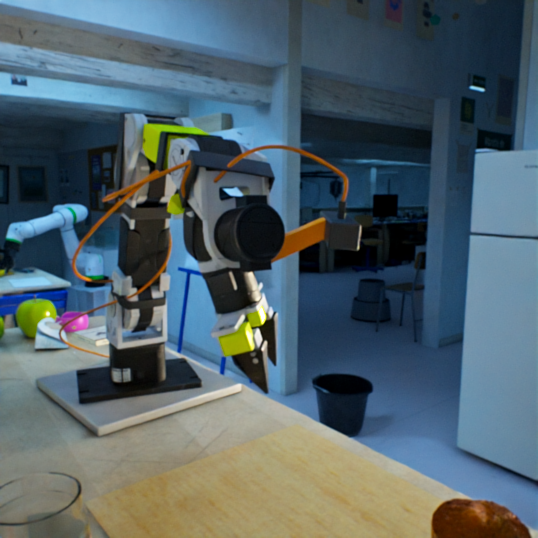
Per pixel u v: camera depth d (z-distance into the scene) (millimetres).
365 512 514
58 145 6312
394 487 557
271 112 3222
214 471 587
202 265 554
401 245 10767
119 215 5183
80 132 5822
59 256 6748
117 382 782
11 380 865
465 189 4412
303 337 4739
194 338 4225
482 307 2454
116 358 776
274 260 560
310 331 4944
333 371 3848
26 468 593
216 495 541
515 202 2288
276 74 3153
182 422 712
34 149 6407
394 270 8827
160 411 726
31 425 701
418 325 5087
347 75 3380
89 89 3493
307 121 4784
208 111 3770
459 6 4053
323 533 482
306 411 3146
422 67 3855
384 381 3651
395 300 6383
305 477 576
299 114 3161
